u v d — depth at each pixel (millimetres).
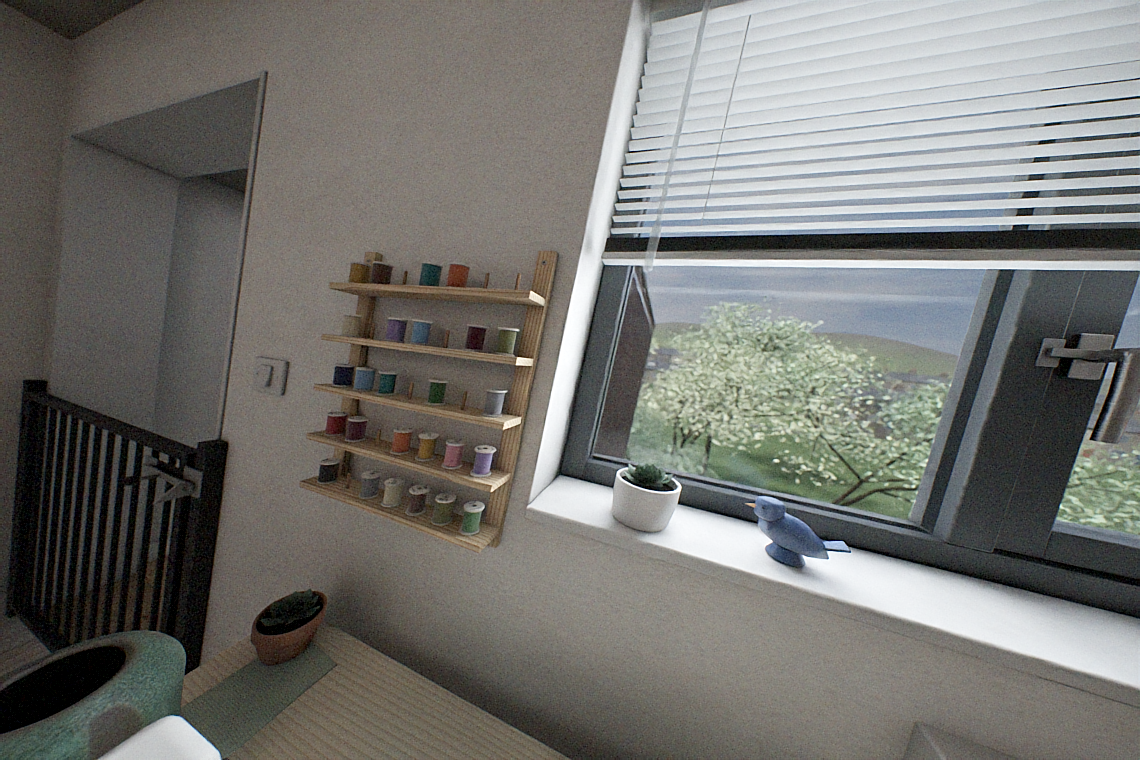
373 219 494
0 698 227
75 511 801
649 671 356
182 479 605
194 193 1140
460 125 439
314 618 424
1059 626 282
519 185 409
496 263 420
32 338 912
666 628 349
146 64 731
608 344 485
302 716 357
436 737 352
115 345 1012
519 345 409
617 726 368
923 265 316
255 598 598
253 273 598
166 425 1202
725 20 362
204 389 1280
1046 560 343
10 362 889
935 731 271
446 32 447
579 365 491
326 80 529
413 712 373
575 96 383
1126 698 227
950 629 262
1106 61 279
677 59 383
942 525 366
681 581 344
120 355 1025
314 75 539
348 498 432
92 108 826
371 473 447
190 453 618
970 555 350
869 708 290
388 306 484
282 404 570
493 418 363
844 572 327
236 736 333
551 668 396
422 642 464
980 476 347
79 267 922
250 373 602
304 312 549
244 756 319
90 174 906
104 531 763
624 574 365
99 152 911
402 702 382
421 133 462
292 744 332
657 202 392
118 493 726
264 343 587
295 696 375
